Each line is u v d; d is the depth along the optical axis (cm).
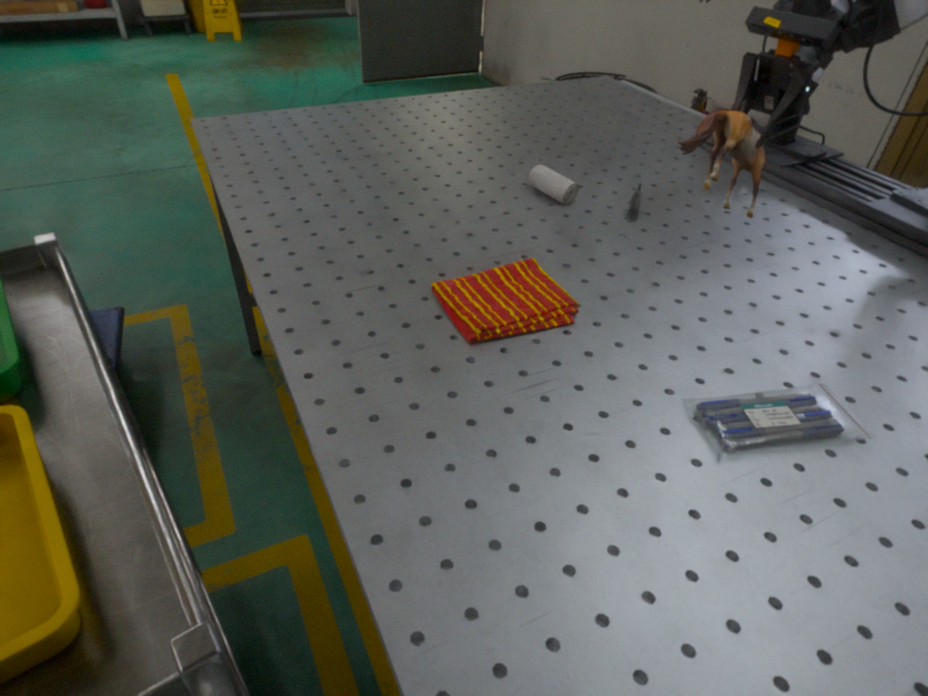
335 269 94.9
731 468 65.4
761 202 120.0
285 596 129.0
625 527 59.0
